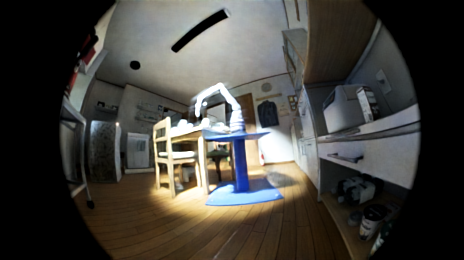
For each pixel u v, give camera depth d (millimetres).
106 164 491
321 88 587
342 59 277
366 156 115
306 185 781
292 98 2219
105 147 521
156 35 803
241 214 528
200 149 928
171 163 787
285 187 867
